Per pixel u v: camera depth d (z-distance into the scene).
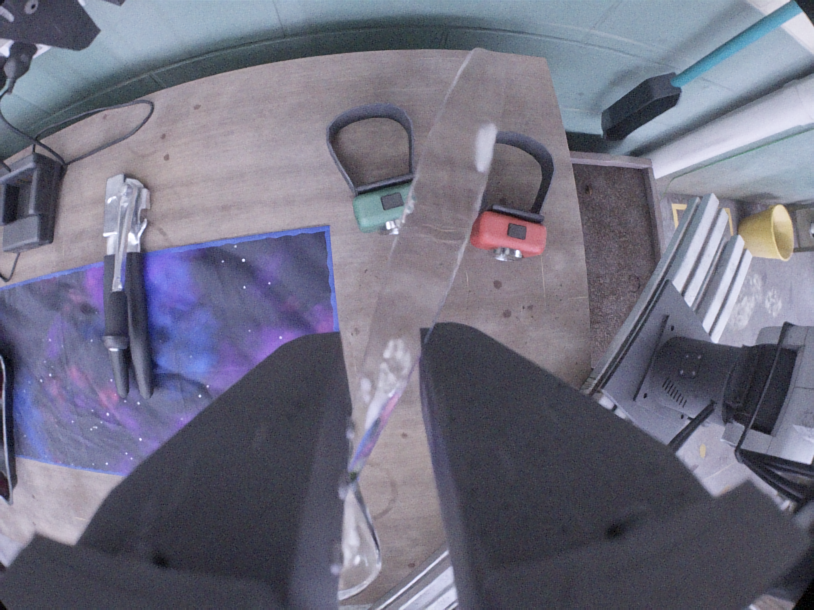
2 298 0.269
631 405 0.278
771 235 1.046
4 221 0.236
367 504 0.310
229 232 0.294
